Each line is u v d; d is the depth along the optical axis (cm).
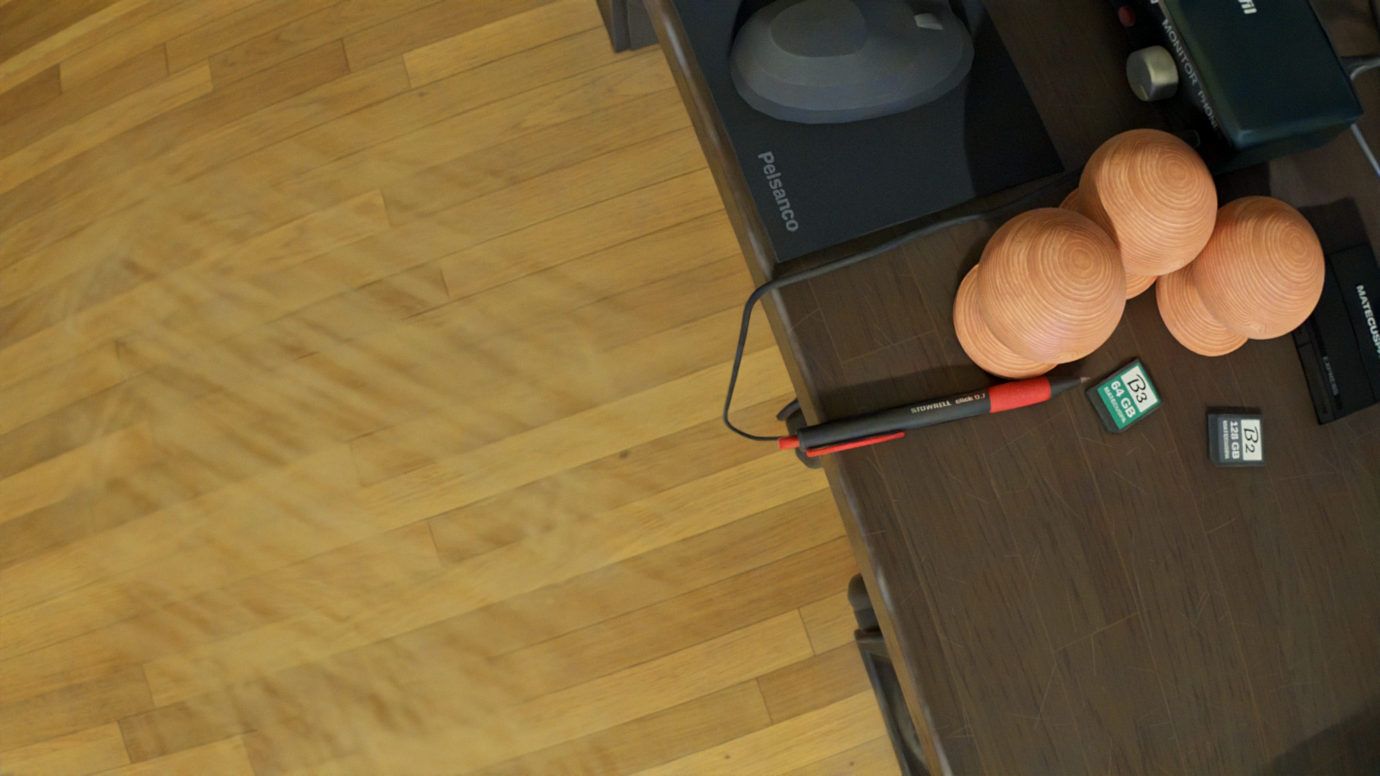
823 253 45.8
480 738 113.0
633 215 123.6
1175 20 43.3
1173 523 43.8
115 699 113.0
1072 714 42.4
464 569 116.4
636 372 120.4
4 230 123.6
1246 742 42.0
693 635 115.3
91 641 114.2
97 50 128.3
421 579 116.1
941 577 43.4
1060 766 42.0
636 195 124.0
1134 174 38.3
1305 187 46.8
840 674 114.6
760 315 121.6
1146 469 44.2
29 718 112.2
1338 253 44.5
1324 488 44.1
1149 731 42.2
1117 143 39.5
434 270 122.3
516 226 123.3
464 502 117.7
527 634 115.2
